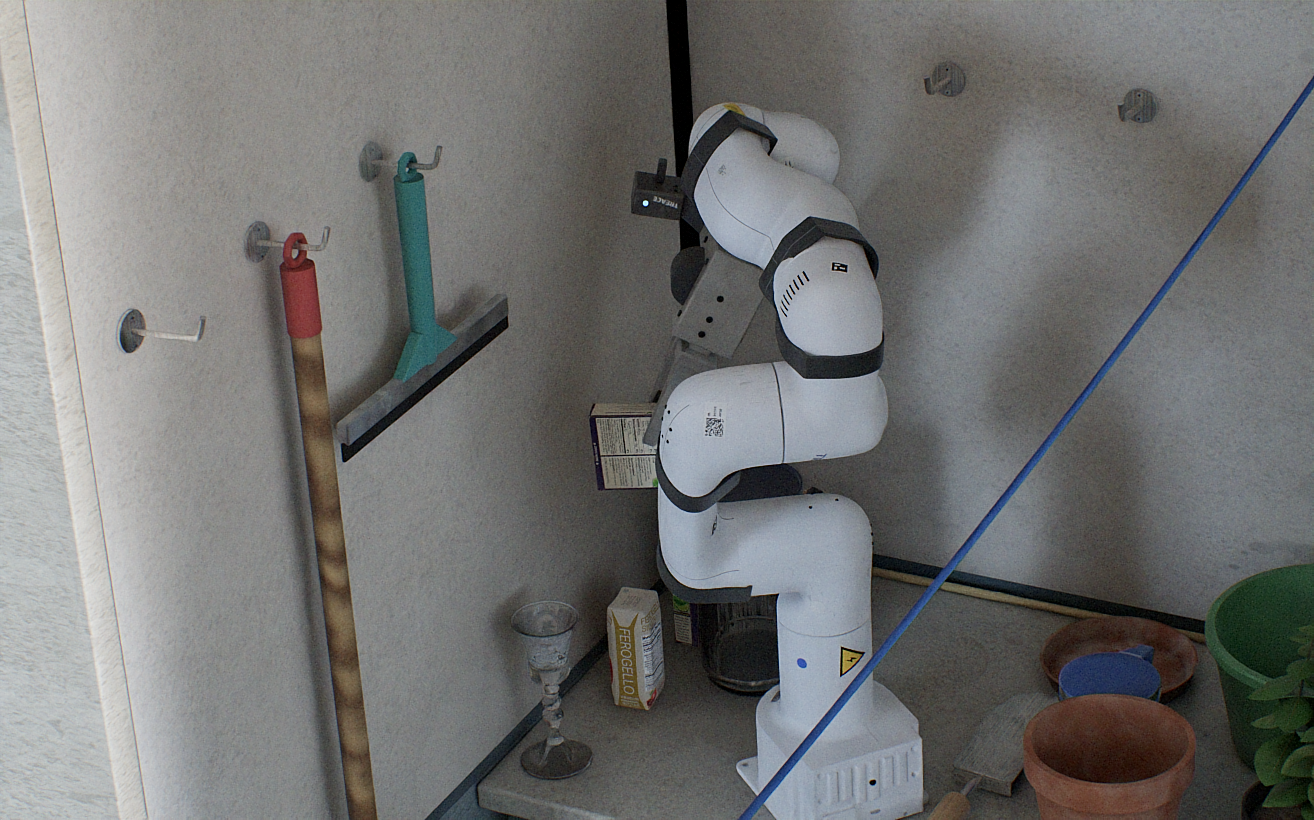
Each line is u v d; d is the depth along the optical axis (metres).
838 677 2.748
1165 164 2.838
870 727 2.780
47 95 2.167
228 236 2.387
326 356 2.536
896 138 2.954
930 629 3.063
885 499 3.133
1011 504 3.068
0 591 2.340
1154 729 2.701
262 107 2.399
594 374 2.952
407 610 2.716
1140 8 2.785
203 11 2.312
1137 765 2.720
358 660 2.566
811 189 2.592
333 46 2.472
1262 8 2.732
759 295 2.720
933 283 3.002
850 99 2.959
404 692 2.734
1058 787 2.614
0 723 2.403
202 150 2.339
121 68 2.236
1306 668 2.561
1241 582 2.875
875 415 2.536
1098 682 2.775
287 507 2.521
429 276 2.566
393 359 2.629
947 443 3.072
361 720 2.583
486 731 2.878
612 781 2.864
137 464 2.331
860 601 2.727
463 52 2.648
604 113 2.886
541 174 2.800
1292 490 2.919
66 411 2.244
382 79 2.543
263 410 2.468
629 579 3.087
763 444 2.530
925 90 2.862
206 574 2.435
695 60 3.018
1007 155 2.908
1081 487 3.023
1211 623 2.817
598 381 2.961
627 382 3.015
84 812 2.402
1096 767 2.730
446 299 2.689
